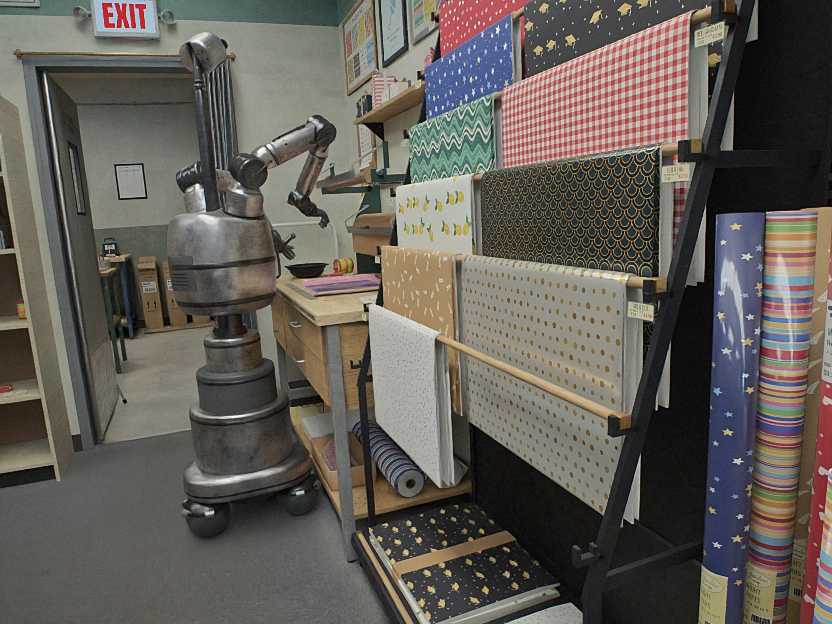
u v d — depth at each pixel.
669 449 1.184
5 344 2.982
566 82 1.018
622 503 0.779
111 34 2.916
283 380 3.222
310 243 3.497
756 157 0.778
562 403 0.953
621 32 0.963
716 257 0.715
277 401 2.302
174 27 3.060
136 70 3.085
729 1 0.717
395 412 1.631
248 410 2.212
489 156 1.307
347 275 2.986
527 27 1.213
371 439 2.478
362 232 2.625
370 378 1.857
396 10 2.475
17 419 3.052
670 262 0.809
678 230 0.823
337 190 2.891
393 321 1.564
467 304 1.245
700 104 0.796
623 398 0.819
